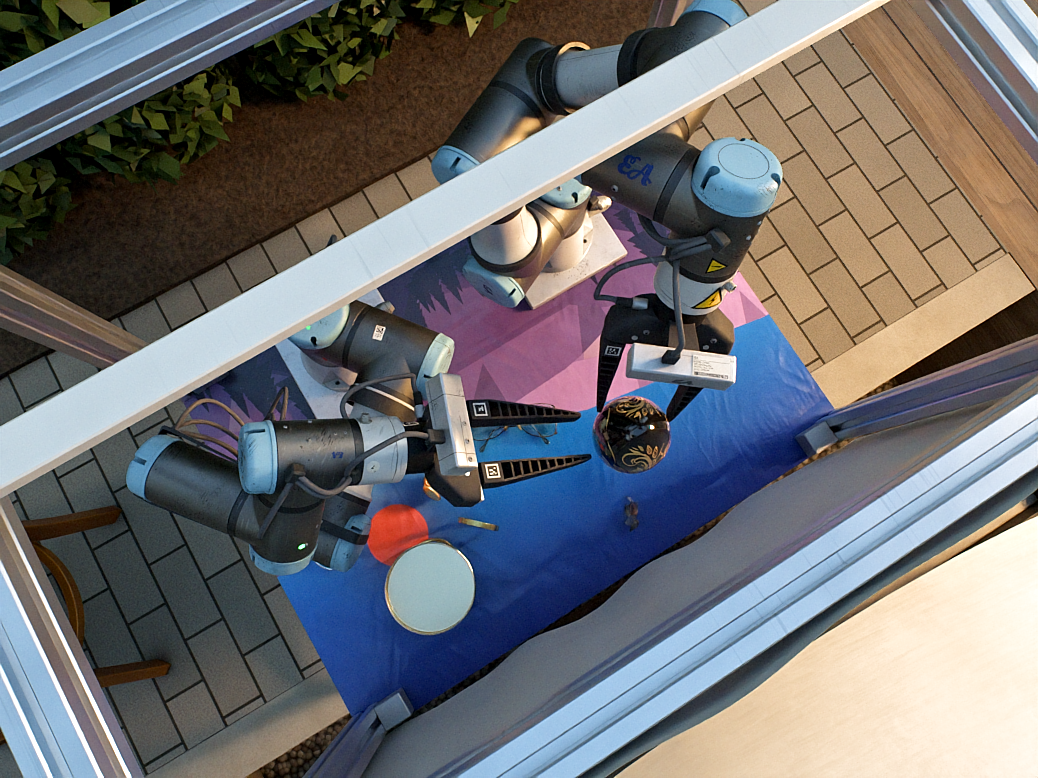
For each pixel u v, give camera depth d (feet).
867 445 3.175
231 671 5.527
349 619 3.414
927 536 1.514
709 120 6.499
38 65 1.670
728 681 1.565
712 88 1.641
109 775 1.414
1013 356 2.230
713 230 1.735
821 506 2.536
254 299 1.523
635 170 1.785
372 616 3.419
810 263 6.264
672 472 3.581
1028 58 1.735
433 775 1.501
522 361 3.670
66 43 1.682
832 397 6.043
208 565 5.670
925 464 1.548
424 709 7.968
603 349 2.305
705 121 6.496
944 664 3.285
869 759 3.079
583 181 1.899
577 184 3.077
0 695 1.414
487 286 3.127
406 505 3.521
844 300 6.207
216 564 5.673
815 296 6.208
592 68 2.138
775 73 6.604
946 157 6.485
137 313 6.039
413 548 3.234
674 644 1.462
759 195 1.661
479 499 2.270
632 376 2.056
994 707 3.063
